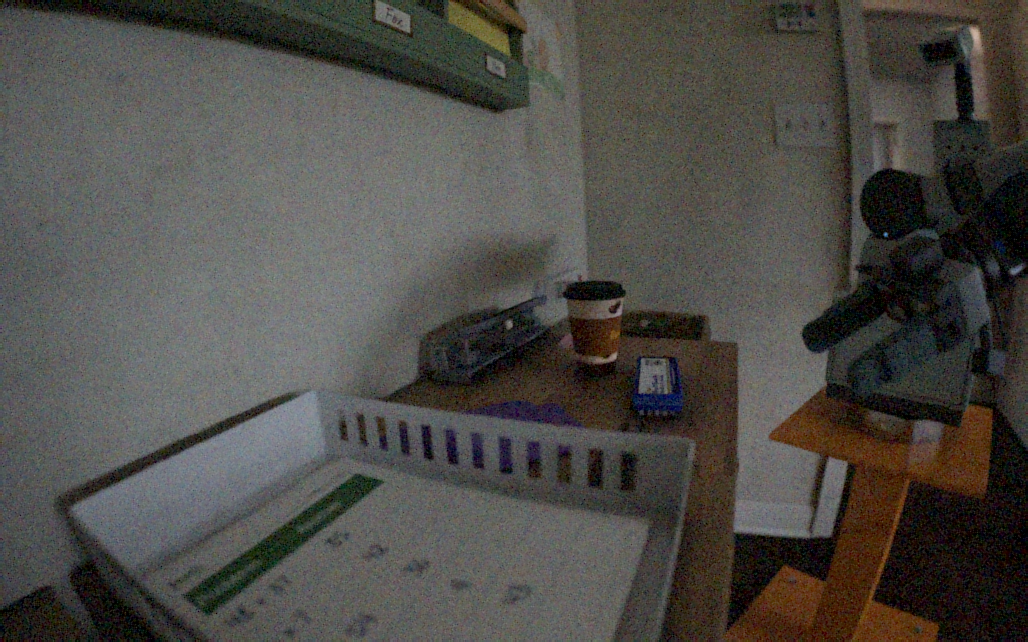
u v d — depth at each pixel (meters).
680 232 1.304
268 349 0.441
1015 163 0.445
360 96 0.534
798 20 1.028
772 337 1.264
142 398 0.314
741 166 1.202
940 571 1.010
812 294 1.198
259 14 0.335
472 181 0.798
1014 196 0.275
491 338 0.756
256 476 0.368
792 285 1.215
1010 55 1.584
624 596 0.249
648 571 0.274
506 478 0.375
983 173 0.498
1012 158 0.446
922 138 4.358
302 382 0.484
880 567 0.733
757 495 1.367
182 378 0.351
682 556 0.290
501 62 0.734
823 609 0.821
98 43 0.244
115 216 0.286
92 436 0.271
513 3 0.803
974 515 1.192
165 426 0.333
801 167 1.140
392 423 0.408
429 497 0.362
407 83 0.615
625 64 1.253
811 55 1.058
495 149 0.867
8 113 0.193
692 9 1.146
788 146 1.137
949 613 0.858
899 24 2.948
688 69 1.193
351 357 0.555
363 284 0.570
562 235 1.220
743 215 1.228
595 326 0.632
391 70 0.563
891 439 0.666
